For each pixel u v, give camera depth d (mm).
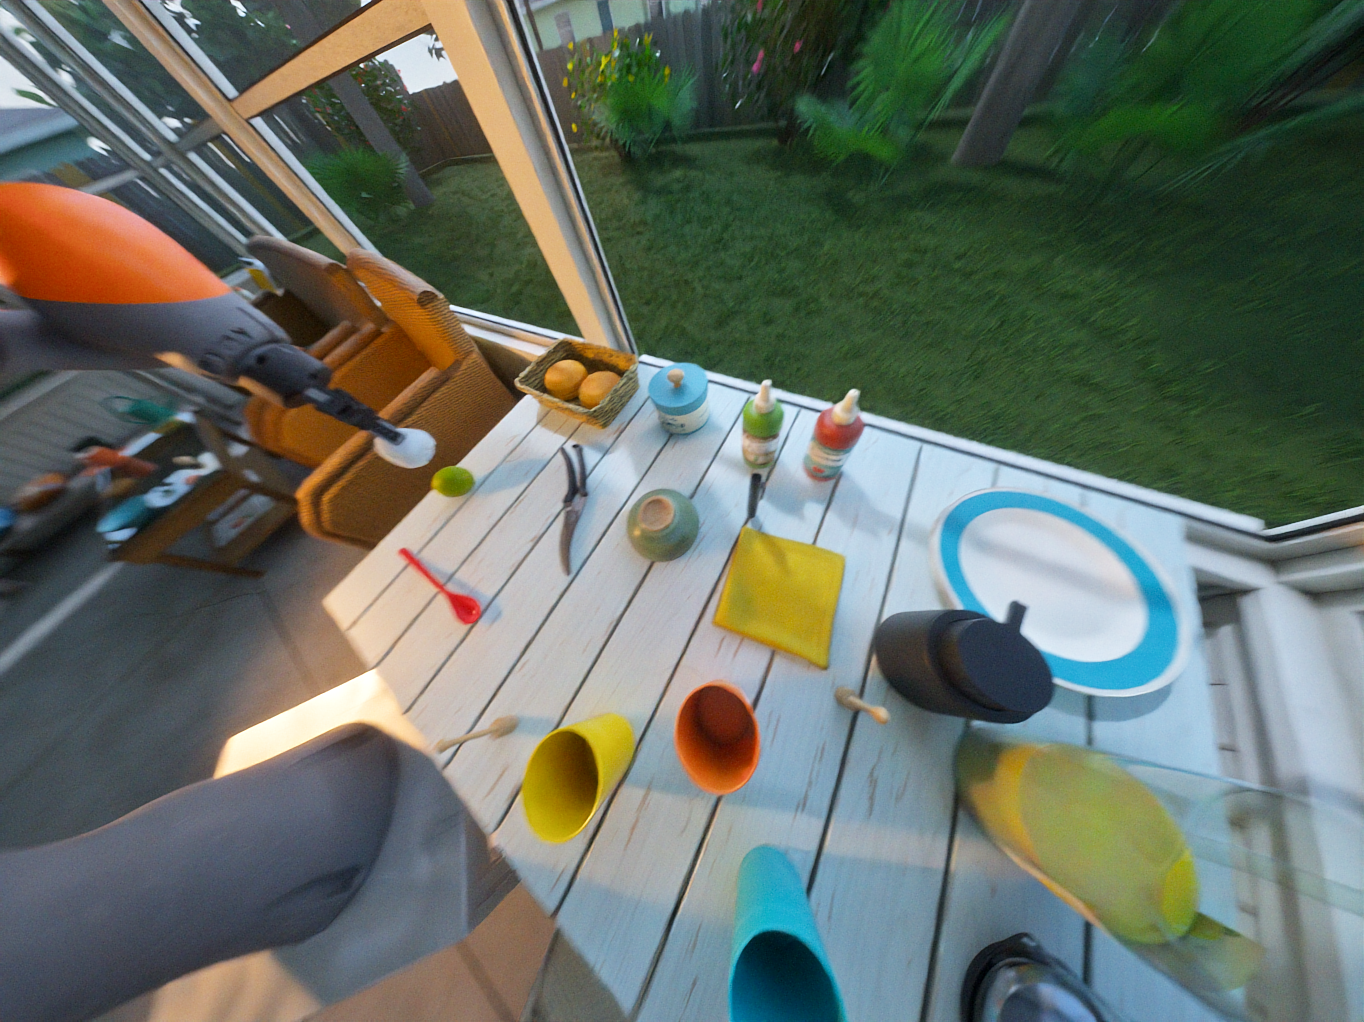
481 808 335
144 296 293
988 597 345
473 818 424
